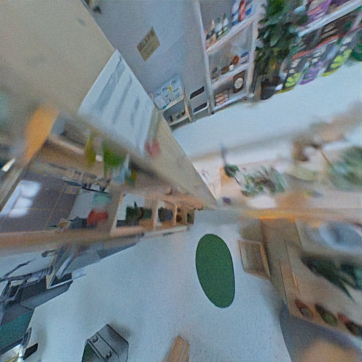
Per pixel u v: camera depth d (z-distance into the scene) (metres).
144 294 1.679
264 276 0.963
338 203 0.526
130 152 0.181
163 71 1.870
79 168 0.518
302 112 1.328
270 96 1.608
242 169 0.848
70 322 2.447
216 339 1.070
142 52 1.655
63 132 3.443
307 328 0.653
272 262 0.933
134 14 1.320
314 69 1.272
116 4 1.257
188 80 1.971
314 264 0.537
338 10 0.973
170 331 1.315
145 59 1.733
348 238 0.416
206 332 1.131
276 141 0.216
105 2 1.247
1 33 0.076
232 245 1.276
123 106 0.166
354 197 0.504
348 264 0.495
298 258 0.620
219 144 1.861
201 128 2.239
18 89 0.089
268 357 0.860
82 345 2.012
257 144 0.232
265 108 1.618
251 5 1.020
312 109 1.278
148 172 0.383
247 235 1.229
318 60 1.203
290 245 0.656
